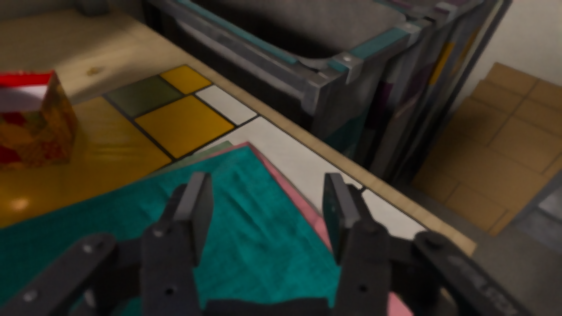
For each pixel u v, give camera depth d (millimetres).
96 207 279
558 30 1064
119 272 96
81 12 548
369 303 73
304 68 449
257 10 820
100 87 408
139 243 104
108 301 99
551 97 1147
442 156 1435
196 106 397
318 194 317
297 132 382
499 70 1216
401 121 1020
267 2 816
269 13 836
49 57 444
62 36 487
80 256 92
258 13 827
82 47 471
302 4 768
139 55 470
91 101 385
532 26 1103
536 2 1068
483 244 1377
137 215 277
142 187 298
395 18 629
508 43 1169
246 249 264
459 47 920
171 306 72
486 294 82
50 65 431
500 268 1304
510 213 1334
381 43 518
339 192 127
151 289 76
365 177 341
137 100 395
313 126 471
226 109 399
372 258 93
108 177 308
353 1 680
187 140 354
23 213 274
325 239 279
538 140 1197
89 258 91
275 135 373
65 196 289
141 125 364
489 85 1245
